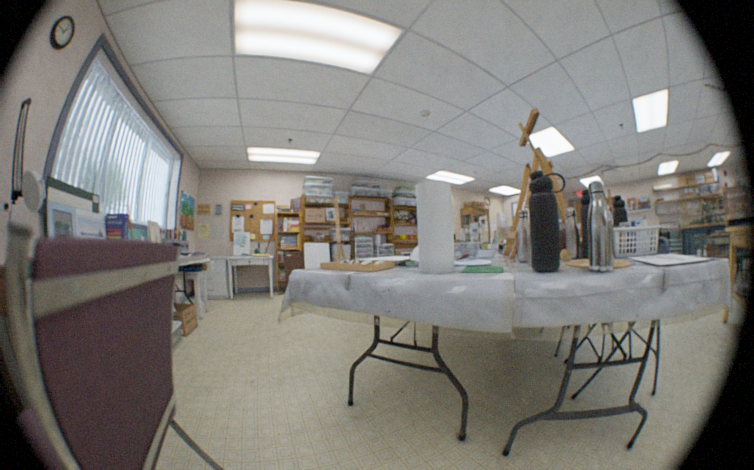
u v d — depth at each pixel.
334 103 2.157
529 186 0.516
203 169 3.548
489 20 0.957
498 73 1.500
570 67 1.100
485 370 1.145
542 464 0.359
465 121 2.443
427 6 0.950
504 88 1.686
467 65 1.483
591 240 0.372
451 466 0.504
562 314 0.360
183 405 0.725
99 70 0.622
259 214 3.946
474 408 0.819
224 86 1.608
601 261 0.341
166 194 2.444
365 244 4.390
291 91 1.879
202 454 0.328
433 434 0.700
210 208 3.585
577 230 0.676
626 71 0.740
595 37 0.655
